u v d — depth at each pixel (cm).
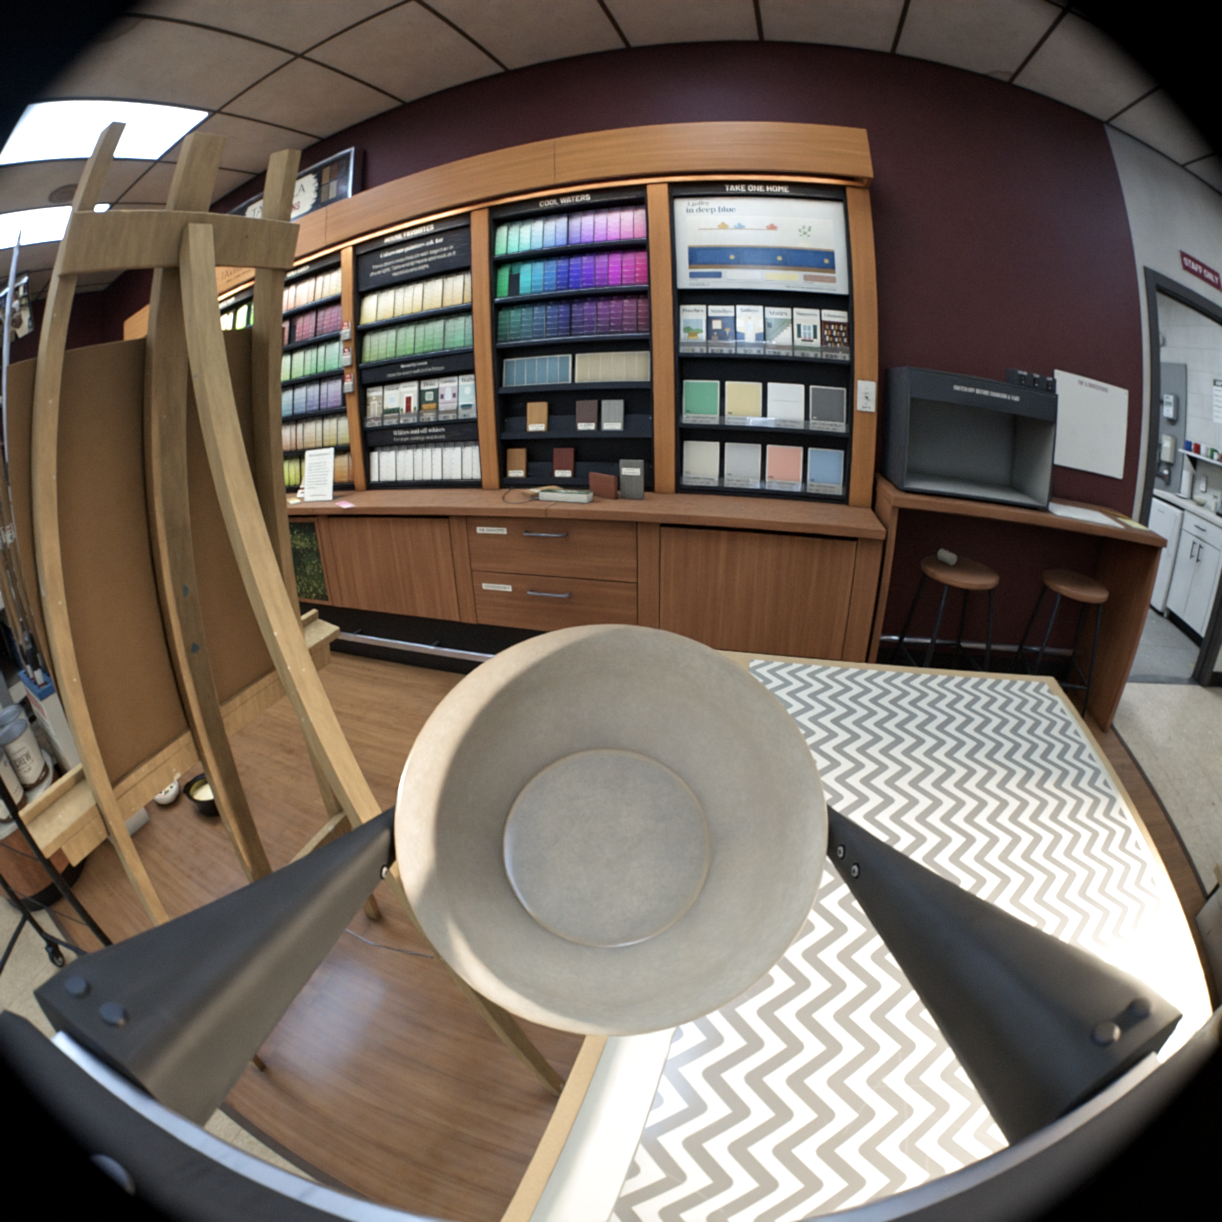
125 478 43.1
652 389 208.2
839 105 151.4
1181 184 84.6
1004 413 178.9
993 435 184.0
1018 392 144.3
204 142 30.5
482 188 179.0
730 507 197.2
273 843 145.5
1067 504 174.3
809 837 12.0
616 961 13.0
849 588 183.1
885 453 196.9
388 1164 58.9
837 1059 25.0
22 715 108.7
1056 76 83.6
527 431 231.6
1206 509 227.1
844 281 171.8
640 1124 22.4
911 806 47.3
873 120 149.8
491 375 222.7
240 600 67.1
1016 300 162.7
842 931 35.4
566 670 15.3
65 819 38.9
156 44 59.8
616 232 189.4
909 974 6.8
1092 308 148.0
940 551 191.3
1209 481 229.6
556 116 186.4
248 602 68.8
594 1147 20.9
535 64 173.7
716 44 151.6
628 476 208.8
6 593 101.7
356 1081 77.6
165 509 47.7
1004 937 5.7
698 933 13.2
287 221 47.4
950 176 149.9
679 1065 26.5
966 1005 5.0
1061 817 40.6
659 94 171.1
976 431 186.2
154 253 32.1
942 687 67.0
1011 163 134.4
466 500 222.7
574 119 185.4
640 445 227.2
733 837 14.8
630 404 221.8
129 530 45.6
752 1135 20.7
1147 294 129.5
